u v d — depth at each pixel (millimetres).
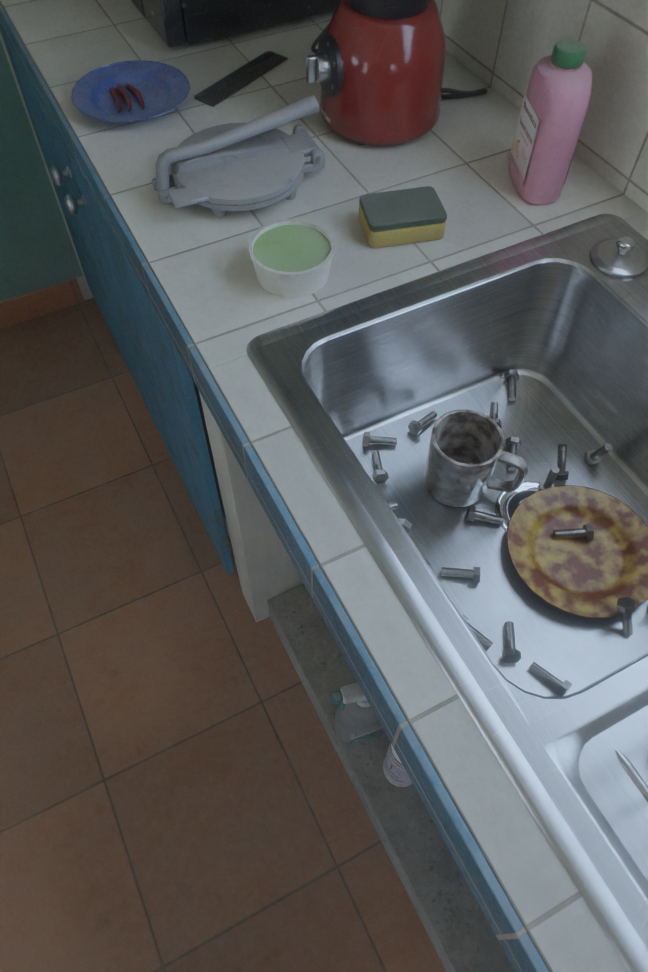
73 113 1016
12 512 1674
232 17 1099
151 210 889
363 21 855
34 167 1725
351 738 1245
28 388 1890
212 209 872
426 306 796
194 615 1527
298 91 1048
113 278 1267
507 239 855
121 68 1054
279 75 1074
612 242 836
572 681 726
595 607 753
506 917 467
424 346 846
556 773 514
